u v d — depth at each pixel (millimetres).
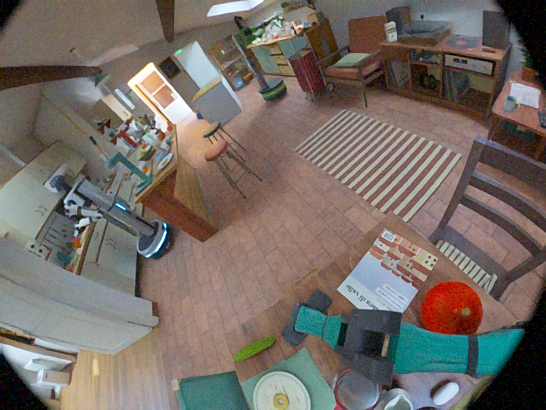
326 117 2383
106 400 1326
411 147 1483
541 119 546
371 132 1835
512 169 325
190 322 1579
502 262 681
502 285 427
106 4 1238
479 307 264
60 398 1576
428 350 148
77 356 2021
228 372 602
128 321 1544
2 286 753
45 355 1616
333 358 446
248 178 2442
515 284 575
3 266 763
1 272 754
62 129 2603
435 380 277
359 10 1871
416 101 1739
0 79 1016
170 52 4154
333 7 2146
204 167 3276
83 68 3023
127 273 2196
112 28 1931
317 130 2308
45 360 1674
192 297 1752
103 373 1603
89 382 1589
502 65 801
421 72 1646
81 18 1243
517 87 727
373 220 1338
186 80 4699
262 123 3162
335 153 1931
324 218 1574
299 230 1634
